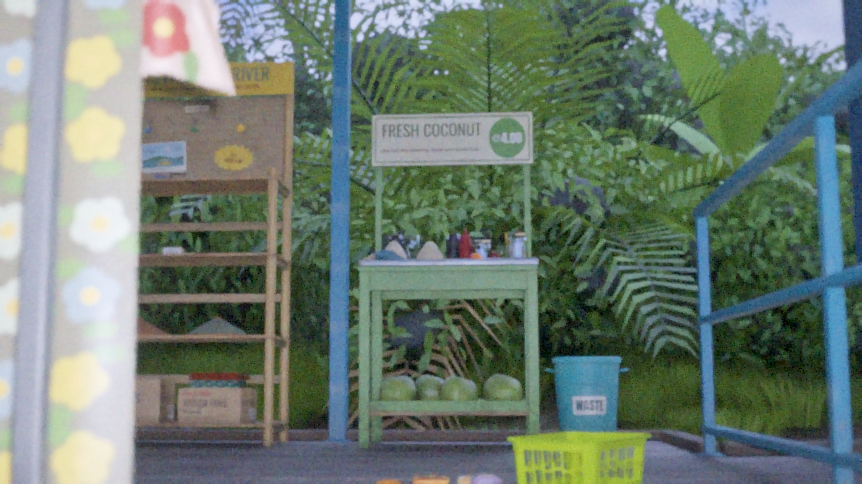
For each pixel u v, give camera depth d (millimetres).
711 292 8925
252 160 4975
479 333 8630
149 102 5055
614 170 9933
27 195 902
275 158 4968
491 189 9834
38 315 886
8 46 1024
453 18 8737
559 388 4459
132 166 1001
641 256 8398
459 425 7728
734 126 11254
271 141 4982
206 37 1081
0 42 1025
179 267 9551
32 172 905
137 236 10016
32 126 911
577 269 8345
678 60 11780
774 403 7549
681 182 10476
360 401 4319
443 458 3732
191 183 4706
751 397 7679
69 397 963
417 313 8437
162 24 1043
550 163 9501
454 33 9054
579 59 18259
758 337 8967
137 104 1008
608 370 4398
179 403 4545
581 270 8348
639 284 7786
